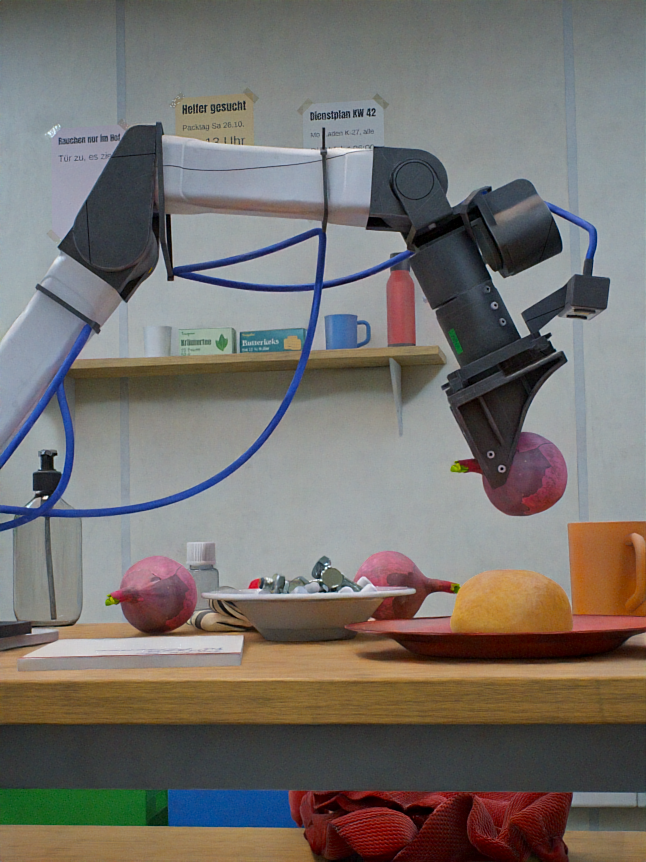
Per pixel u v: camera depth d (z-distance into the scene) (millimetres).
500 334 1265
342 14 3954
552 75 3852
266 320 3931
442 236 1275
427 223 1257
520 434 1279
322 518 3871
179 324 3969
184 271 1333
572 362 3793
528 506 1261
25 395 1254
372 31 3938
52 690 946
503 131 3863
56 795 3606
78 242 1243
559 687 895
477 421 1251
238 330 3942
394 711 910
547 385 3800
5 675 982
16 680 951
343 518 3862
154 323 3980
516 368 1288
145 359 3749
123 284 1256
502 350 1253
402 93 3913
